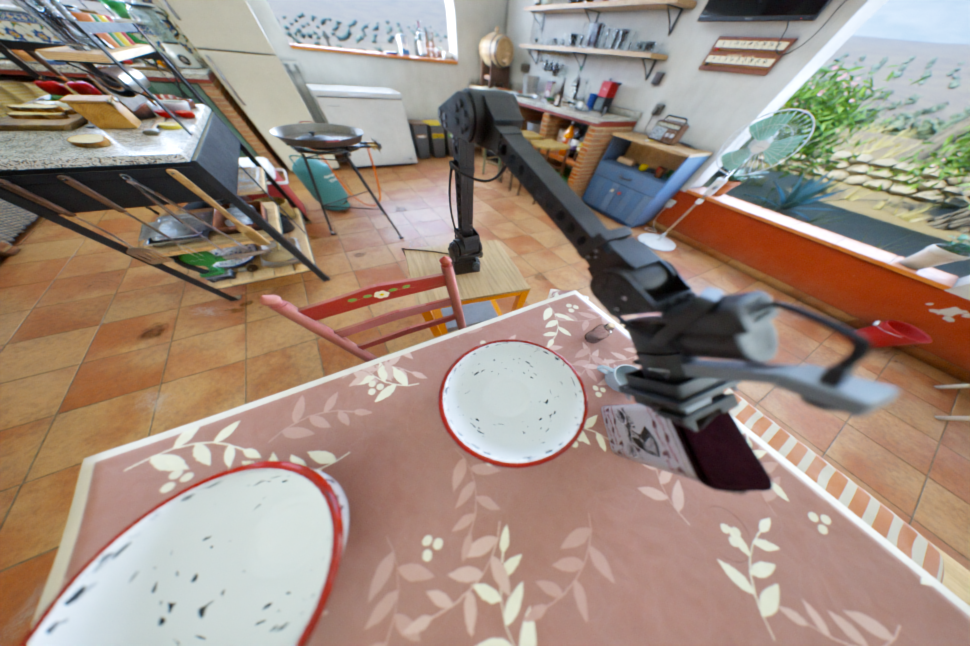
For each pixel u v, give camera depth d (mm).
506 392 441
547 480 356
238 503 292
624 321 255
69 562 263
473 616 264
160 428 910
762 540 328
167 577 242
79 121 865
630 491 355
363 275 1593
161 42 1898
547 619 267
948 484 1001
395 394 423
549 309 594
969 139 2651
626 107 2113
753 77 1469
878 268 1437
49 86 968
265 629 231
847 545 330
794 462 607
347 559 286
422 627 256
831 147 3047
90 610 202
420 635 253
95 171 729
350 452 359
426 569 285
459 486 342
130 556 225
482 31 2652
